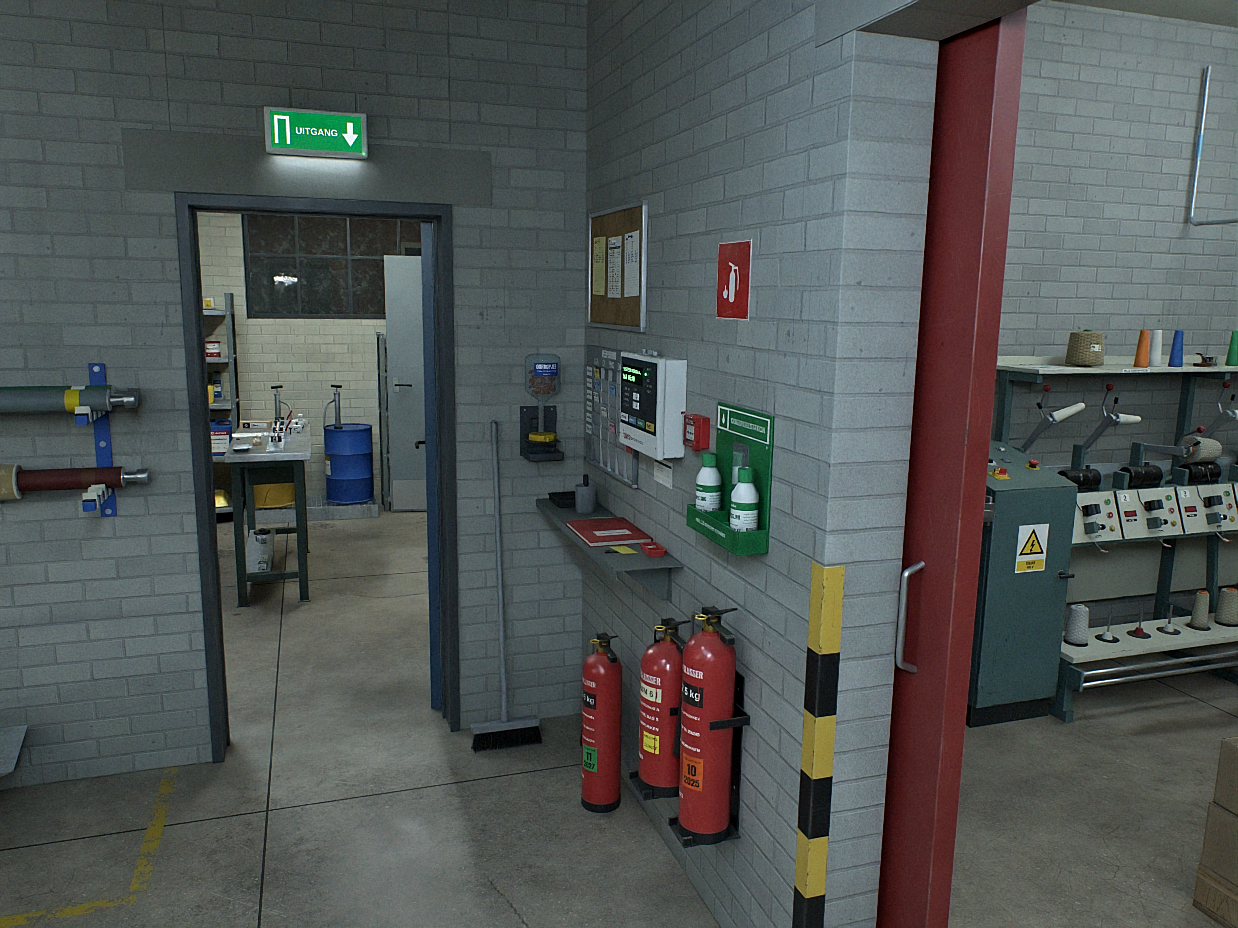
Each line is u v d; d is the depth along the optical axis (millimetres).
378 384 7749
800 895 2202
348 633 4928
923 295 2040
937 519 2026
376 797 3334
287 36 3218
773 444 2245
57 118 3046
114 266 3171
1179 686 4422
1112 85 4338
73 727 3383
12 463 3110
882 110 1896
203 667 3491
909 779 2163
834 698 2107
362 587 5698
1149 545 4785
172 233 3210
